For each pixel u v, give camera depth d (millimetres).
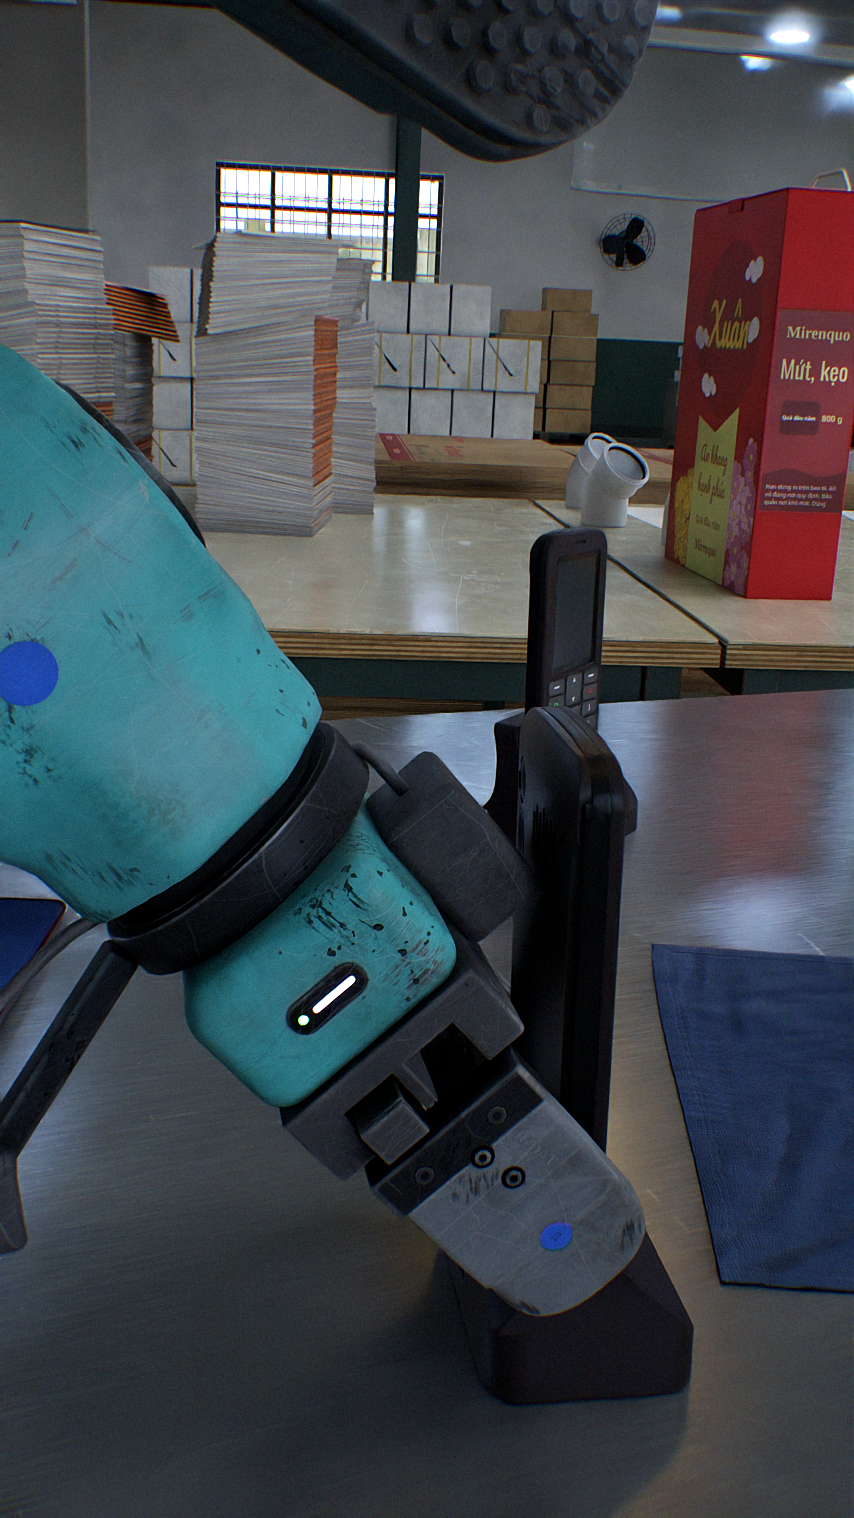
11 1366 358
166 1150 455
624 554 2113
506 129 153
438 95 149
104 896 310
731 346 1833
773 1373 368
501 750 725
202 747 300
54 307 1953
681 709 1045
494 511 2569
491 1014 314
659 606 1700
